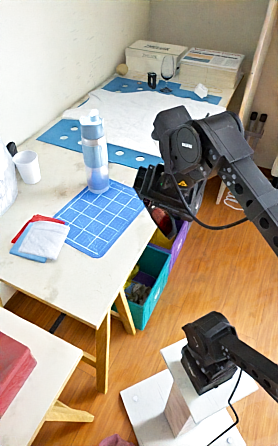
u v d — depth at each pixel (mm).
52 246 834
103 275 784
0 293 1417
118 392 1275
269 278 1650
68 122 1314
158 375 1308
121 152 1163
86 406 1241
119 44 1668
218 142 377
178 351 776
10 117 1134
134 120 1311
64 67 1319
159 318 1499
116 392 1275
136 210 941
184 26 1831
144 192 554
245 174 377
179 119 474
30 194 1002
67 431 1184
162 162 1112
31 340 670
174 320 1491
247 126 2051
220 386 719
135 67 1704
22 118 1191
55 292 751
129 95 1478
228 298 1570
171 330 1457
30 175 1007
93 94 1489
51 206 962
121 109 1381
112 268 799
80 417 1013
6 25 996
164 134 441
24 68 1120
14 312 1527
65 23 1239
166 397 1250
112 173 1074
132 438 1167
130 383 1298
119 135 1229
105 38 1529
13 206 964
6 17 987
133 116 1336
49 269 798
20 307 1545
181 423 978
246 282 1634
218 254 1764
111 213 933
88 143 856
